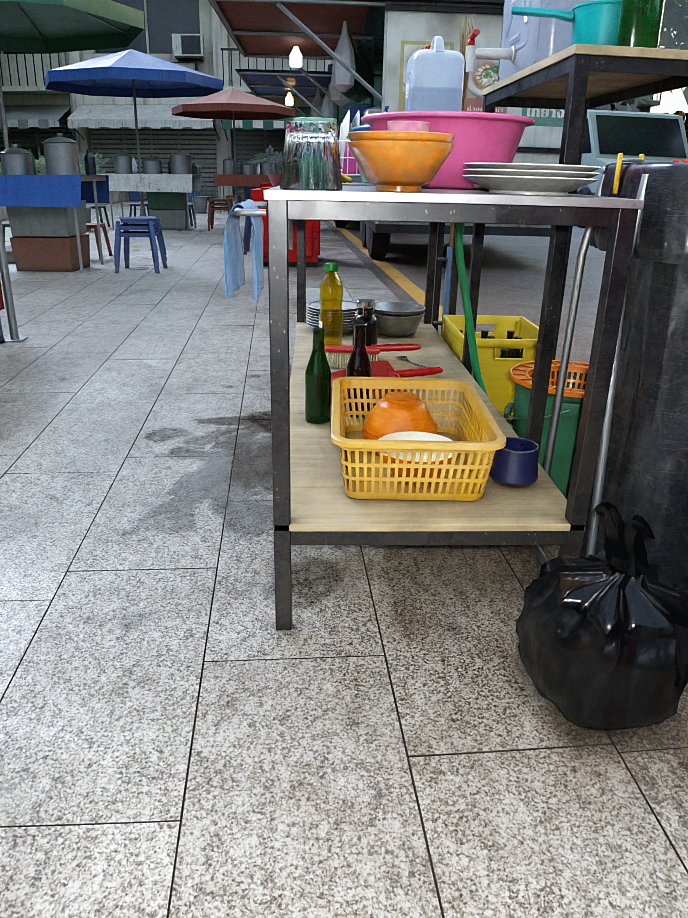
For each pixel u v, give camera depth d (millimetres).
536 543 1156
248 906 743
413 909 742
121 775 905
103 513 1604
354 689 1071
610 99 1688
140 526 1549
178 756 938
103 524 1554
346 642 1180
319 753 950
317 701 1045
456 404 1506
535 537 1151
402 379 1498
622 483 1161
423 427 1376
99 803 863
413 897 756
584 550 1282
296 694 1058
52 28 6280
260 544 1485
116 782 894
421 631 1211
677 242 959
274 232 949
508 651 1163
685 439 1092
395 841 822
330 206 939
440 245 2995
